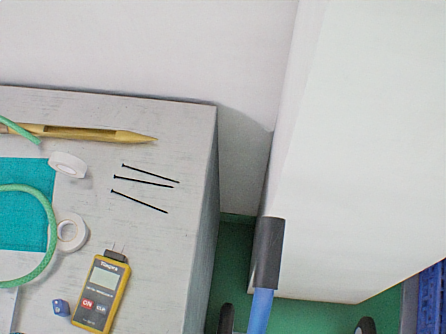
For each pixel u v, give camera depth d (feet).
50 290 2.912
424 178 2.064
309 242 3.248
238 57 2.897
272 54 2.824
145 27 2.728
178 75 3.163
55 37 2.899
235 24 2.613
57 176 3.178
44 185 3.153
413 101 1.524
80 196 3.131
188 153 3.237
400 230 2.783
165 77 3.204
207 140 3.270
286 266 4.029
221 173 4.630
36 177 3.172
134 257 2.994
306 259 3.714
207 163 3.218
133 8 2.579
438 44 1.243
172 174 3.186
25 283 2.924
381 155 1.918
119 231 3.051
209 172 3.399
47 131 3.288
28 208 3.096
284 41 2.694
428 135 1.712
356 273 3.997
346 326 5.539
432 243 2.960
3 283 2.805
